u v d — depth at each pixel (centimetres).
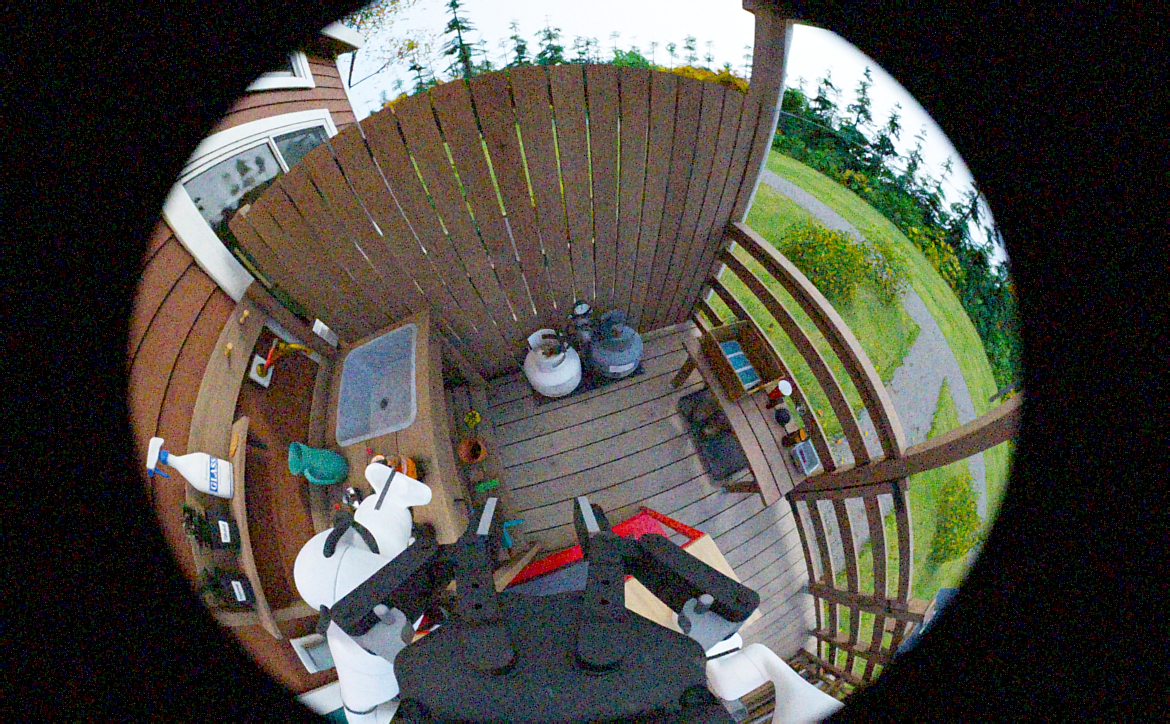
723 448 132.0
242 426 23.0
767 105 32.1
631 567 8.1
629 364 132.4
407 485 24.4
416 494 24.6
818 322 70.3
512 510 106.4
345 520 12.1
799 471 80.0
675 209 83.3
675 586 6.2
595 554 7.8
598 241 91.4
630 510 121.5
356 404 76.6
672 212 84.6
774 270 83.4
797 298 77.1
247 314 30.4
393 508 21.3
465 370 122.5
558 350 123.3
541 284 104.4
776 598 75.9
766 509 109.9
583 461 136.8
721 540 106.0
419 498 24.7
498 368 154.4
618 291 123.6
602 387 157.5
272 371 46.1
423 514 51.0
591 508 12.2
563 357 128.3
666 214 85.1
